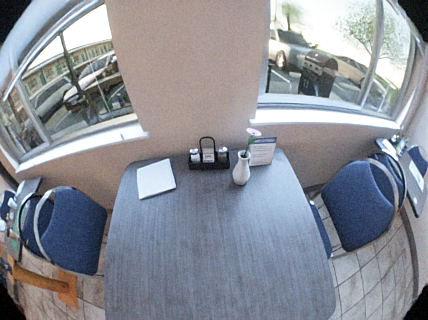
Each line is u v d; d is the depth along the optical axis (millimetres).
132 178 574
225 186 531
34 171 619
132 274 327
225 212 465
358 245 386
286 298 266
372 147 866
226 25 319
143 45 332
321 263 312
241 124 622
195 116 569
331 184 616
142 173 572
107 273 314
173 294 298
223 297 292
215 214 463
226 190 520
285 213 444
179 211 474
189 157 583
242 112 576
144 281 317
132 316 230
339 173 567
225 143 697
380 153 467
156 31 307
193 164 563
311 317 200
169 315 251
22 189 517
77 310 454
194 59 399
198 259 370
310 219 417
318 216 676
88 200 566
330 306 203
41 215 421
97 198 984
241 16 295
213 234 419
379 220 306
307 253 345
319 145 774
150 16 263
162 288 308
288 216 436
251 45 373
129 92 445
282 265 336
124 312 234
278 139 709
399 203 309
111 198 994
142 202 498
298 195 482
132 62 366
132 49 332
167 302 279
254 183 531
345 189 521
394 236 662
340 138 741
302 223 412
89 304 562
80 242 435
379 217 310
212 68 430
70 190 469
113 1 178
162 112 535
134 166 618
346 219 492
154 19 274
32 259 571
